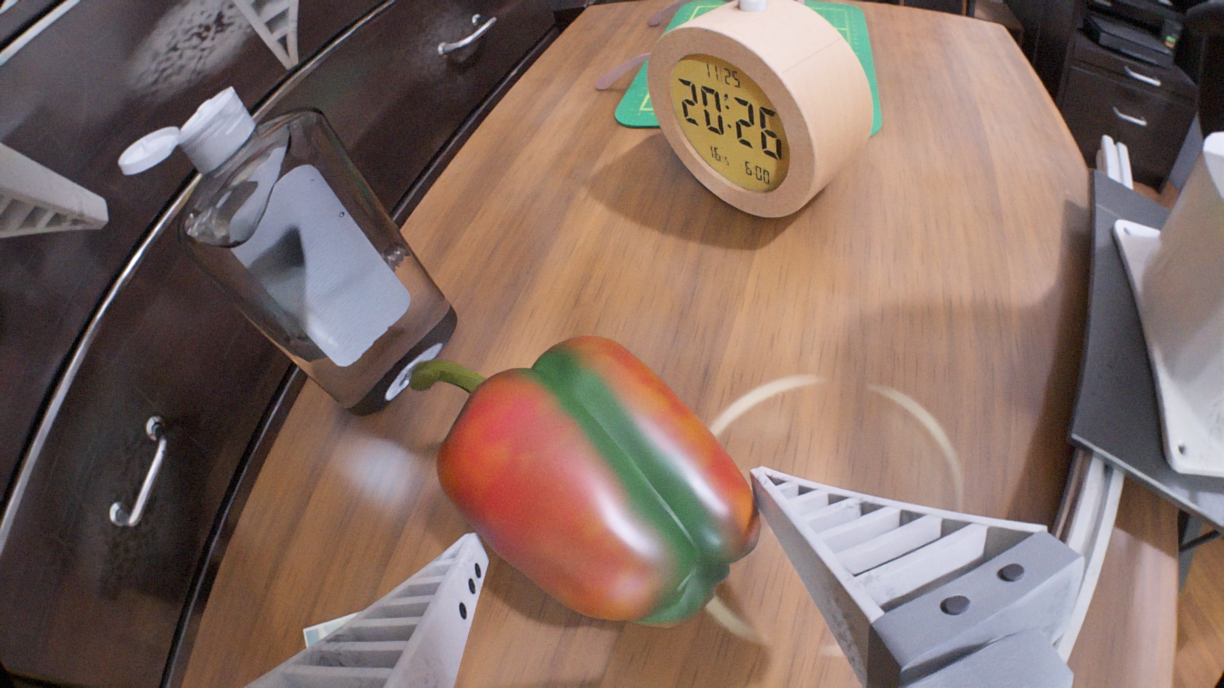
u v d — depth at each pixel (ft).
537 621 0.555
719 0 1.436
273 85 0.908
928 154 0.844
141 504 0.642
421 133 1.403
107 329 0.635
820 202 0.830
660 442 0.439
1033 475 0.489
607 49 1.366
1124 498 0.416
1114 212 0.561
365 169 1.236
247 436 0.988
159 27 0.588
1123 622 0.330
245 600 0.633
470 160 1.163
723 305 0.756
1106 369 0.445
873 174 0.842
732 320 0.737
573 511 0.398
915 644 0.188
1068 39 2.201
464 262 0.948
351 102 1.137
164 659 0.682
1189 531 1.139
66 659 0.444
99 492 0.607
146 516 0.713
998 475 0.507
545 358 0.519
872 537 0.319
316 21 0.957
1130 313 0.467
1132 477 0.372
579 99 1.211
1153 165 2.435
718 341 0.723
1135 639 0.309
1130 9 1.889
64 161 0.485
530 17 1.774
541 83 1.322
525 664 0.525
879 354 0.648
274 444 0.811
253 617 0.613
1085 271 0.615
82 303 0.575
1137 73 2.006
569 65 1.353
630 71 1.246
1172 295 0.373
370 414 0.795
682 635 0.512
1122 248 0.510
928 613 0.204
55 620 0.447
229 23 0.741
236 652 0.577
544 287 0.860
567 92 1.250
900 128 0.902
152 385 0.745
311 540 0.680
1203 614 1.091
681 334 0.744
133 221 0.662
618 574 0.384
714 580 0.451
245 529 0.716
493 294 0.880
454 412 0.758
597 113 1.149
